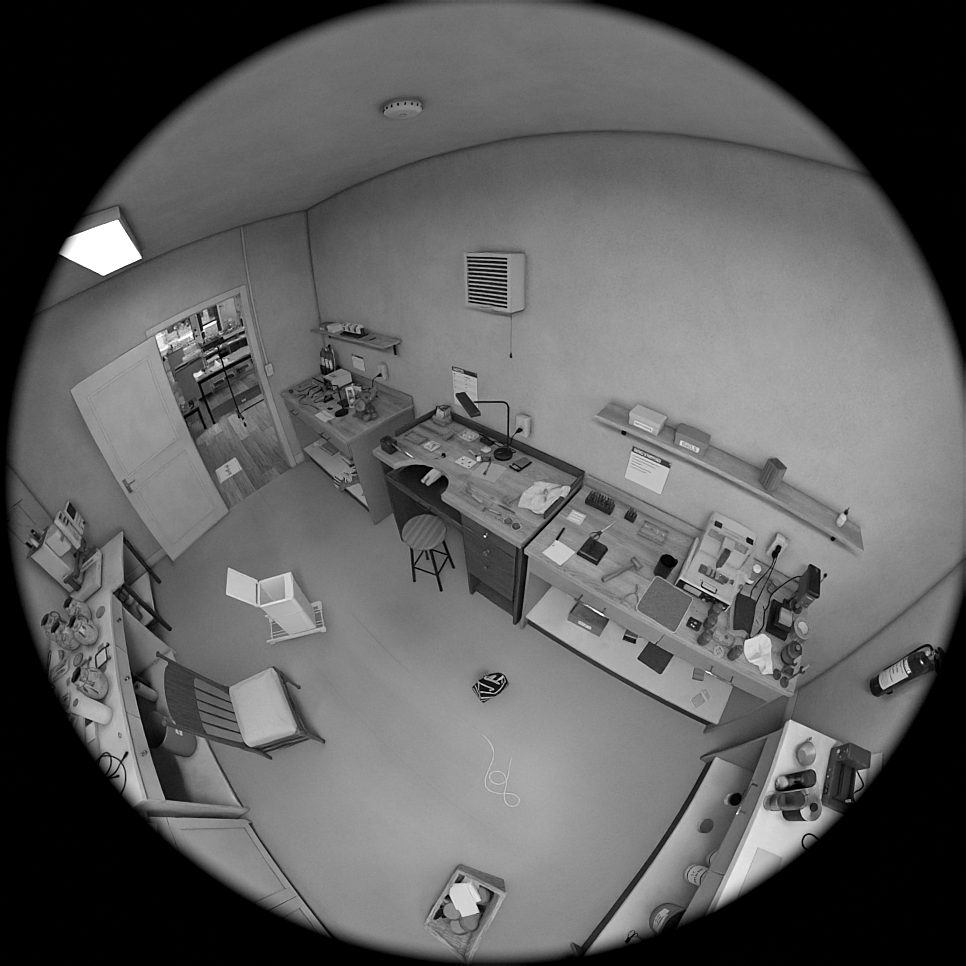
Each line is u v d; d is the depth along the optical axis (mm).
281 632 2100
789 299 798
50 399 1057
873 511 821
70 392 1207
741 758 1067
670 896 609
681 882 656
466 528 1933
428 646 2124
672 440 1370
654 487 1674
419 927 630
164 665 1544
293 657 1959
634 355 1402
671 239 996
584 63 362
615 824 1119
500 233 1461
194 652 1797
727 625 1215
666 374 1344
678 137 684
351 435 2421
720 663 1133
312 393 3040
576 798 1295
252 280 2321
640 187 930
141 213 607
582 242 1246
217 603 2197
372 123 719
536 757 1531
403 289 2122
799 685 1399
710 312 1064
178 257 1599
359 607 2334
